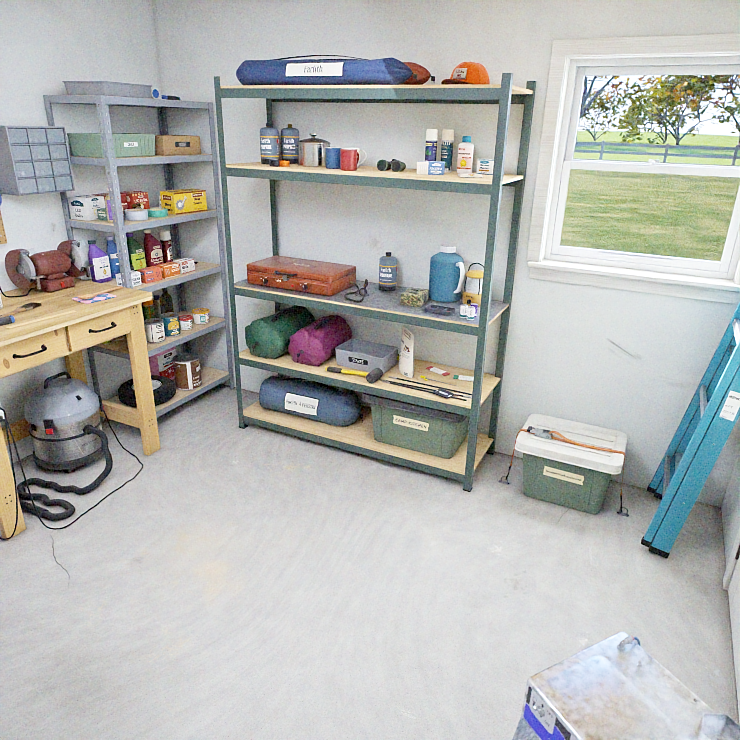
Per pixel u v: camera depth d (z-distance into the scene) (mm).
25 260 2794
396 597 2317
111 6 3166
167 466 3153
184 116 3550
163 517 2748
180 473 3094
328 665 2019
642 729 934
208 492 2942
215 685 1937
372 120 3050
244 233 3643
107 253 3333
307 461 3233
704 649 2119
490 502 2919
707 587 2408
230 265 3189
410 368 3118
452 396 2915
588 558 2554
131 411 3233
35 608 2223
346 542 2615
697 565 2529
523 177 2777
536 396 3159
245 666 2008
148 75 3461
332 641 2113
